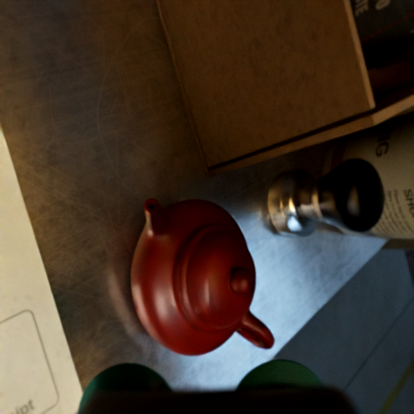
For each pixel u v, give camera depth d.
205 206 0.233
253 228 0.310
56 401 0.210
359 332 1.826
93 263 0.230
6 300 0.201
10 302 0.202
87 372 0.223
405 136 0.293
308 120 0.188
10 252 0.204
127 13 0.260
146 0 0.269
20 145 0.213
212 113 0.254
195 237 0.207
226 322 0.202
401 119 0.310
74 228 0.226
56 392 0.211
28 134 0.216
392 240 1.223
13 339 0.201
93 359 0.226
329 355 1.682
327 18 0.163
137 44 0.262
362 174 0.259
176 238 0.213
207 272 0.195
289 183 0.314
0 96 0.209
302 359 1.580
